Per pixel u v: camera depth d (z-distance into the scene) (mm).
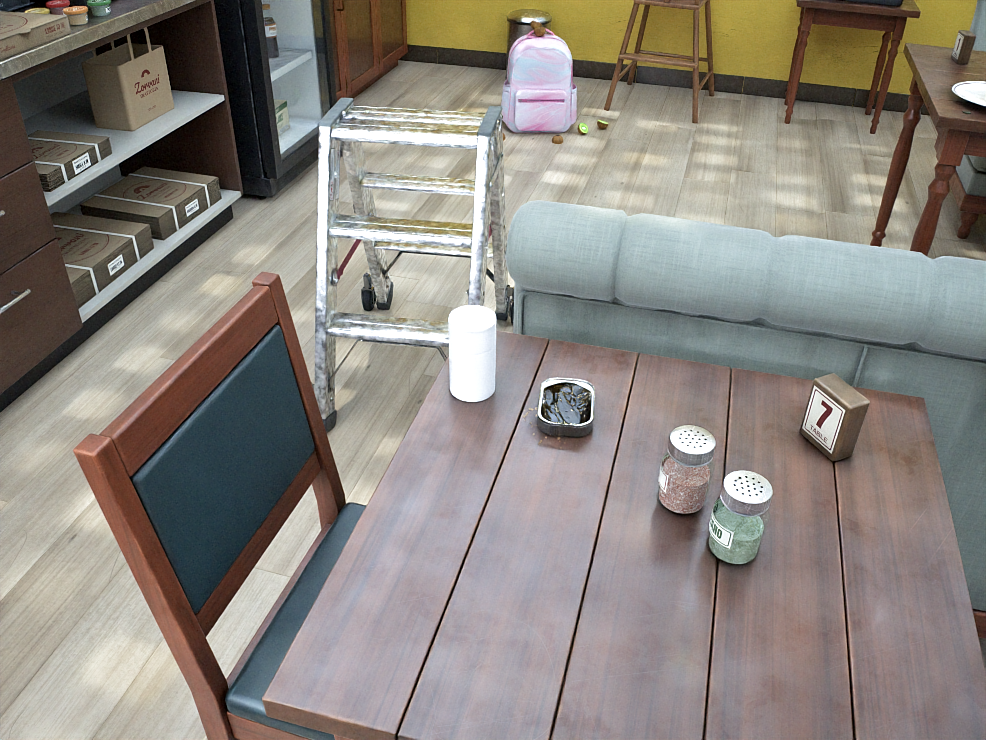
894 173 3048
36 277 2325
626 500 1054
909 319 1252
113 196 3060
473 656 867
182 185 3140
